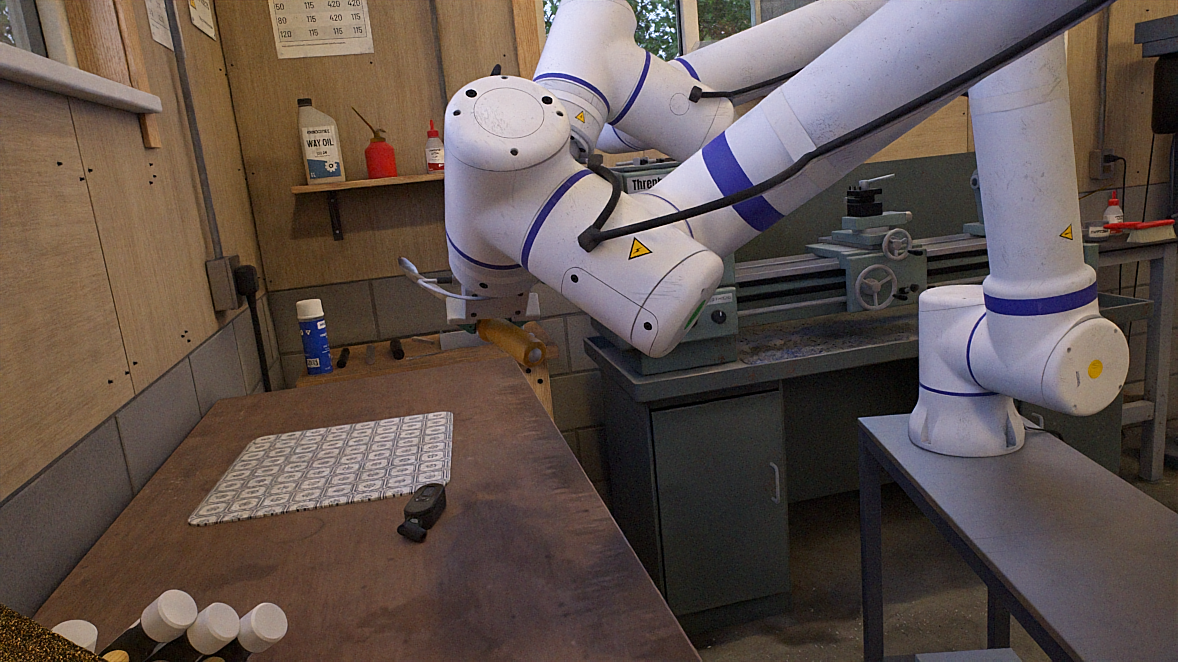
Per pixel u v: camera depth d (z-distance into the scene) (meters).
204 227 1.754
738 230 0.715
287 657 0.697
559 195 0.614
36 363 0.918
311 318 2.057
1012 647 1.961
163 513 1.051
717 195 0.699
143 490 1.144
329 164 2.233
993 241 1.223
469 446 1.195
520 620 0.719
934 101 0.599
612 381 2.301
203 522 0.999
